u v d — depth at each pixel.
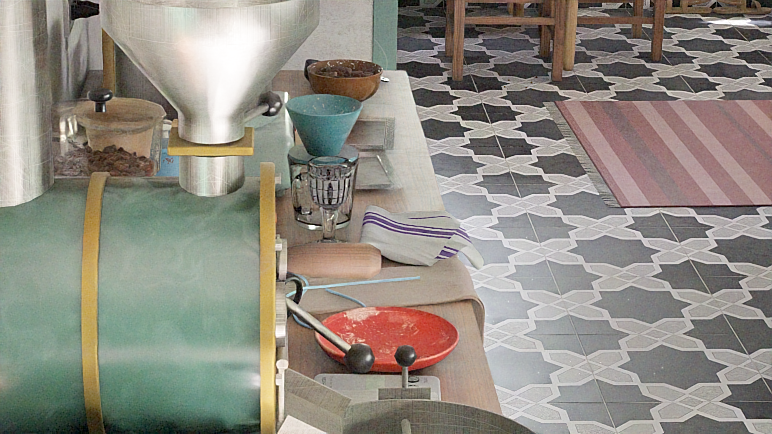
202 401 1.493
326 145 2.722
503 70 7.242
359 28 4.595
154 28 1.414
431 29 7.870
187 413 1.503
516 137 6.383
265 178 1.520
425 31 7.833
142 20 1.417
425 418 1.756
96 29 3.790
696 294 5.015
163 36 1.413
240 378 1.481
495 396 2.214
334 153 2.740
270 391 1.475
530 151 6.231
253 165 2.865
